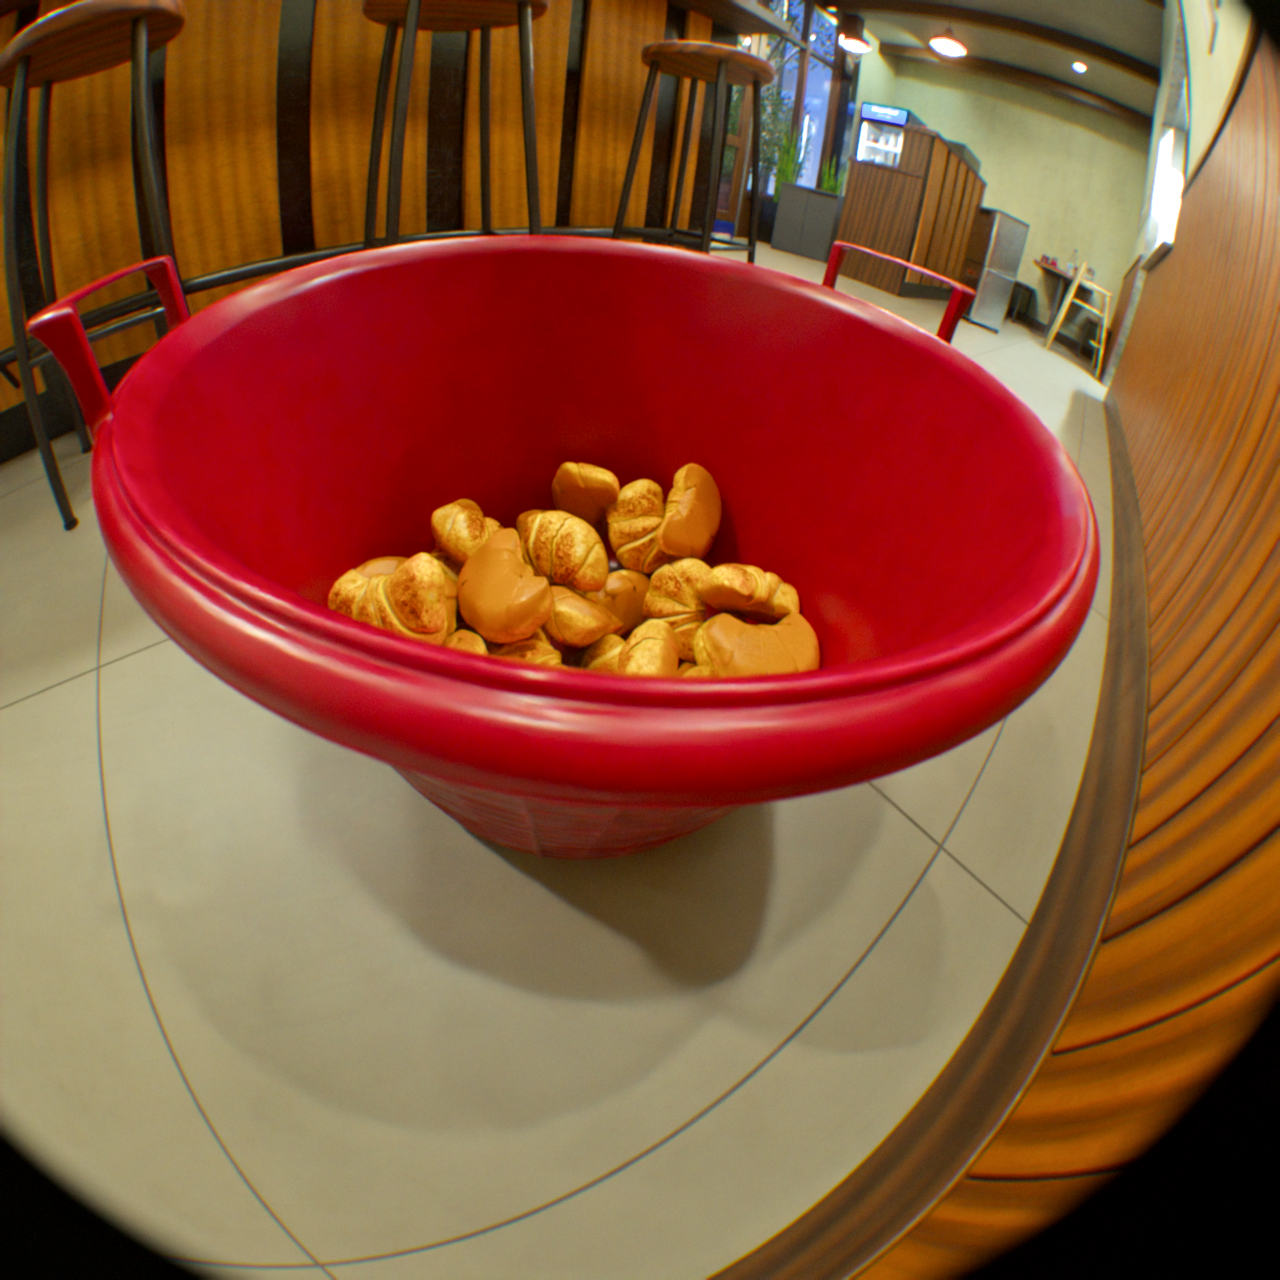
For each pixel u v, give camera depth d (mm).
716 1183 122
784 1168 124
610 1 901
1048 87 2406
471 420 481
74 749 303
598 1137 160
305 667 69
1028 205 3692
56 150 430
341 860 304
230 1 472
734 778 64
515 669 70
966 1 1882
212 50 528
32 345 562
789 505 439
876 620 297
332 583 353
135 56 296
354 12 643
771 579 409
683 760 64
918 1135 105
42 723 308
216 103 611
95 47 265
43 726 306
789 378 419
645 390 498
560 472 499
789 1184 110
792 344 409
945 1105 117
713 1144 150
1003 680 73
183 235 735
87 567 487
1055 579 96
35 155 399
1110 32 961
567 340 479
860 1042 199
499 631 343
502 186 1112
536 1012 235
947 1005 205
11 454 669
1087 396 1916
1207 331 424
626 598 477
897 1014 211
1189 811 136
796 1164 125
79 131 444
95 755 308
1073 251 3470
